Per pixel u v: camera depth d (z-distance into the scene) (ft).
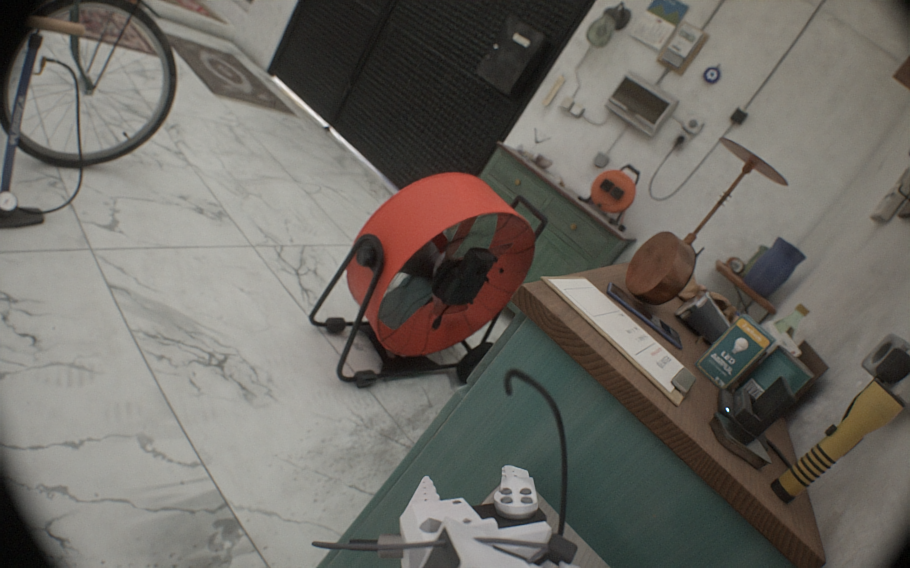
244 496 3.229
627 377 1.647
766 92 6.961
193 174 6.410
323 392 4.560
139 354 3.630
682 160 7.721
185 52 10.568
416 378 5.611
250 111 9.861
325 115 12.081
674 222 7.857
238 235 5.878
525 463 1.910
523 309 1.829
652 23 7.732
